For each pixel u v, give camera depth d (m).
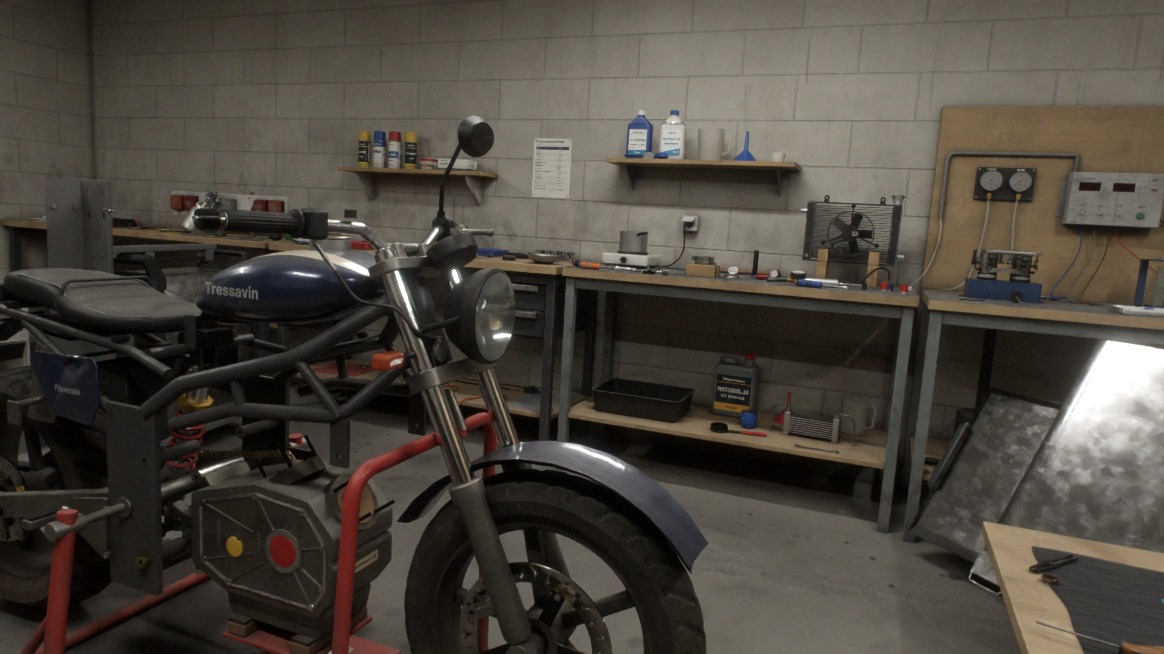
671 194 3.586
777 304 2.889
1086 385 1.917
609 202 3.708
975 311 2.567
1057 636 1.045
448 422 1.309
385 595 2.146
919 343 3.195
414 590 1.430
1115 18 2.863
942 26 3.084
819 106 3.295
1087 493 1.774
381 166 4.070
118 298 1.720
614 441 3.793
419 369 1.310
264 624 1.626
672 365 3.671
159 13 4.706
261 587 1.542
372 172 4.116
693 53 3.478
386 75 4.121
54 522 1.410
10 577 1.900
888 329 3.281
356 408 1.377
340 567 1.244
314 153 4.361
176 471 1.722
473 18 3.886
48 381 1.594
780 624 2.114
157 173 4.854
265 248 3.808
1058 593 1.172
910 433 3.245
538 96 3.794
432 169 3.948
